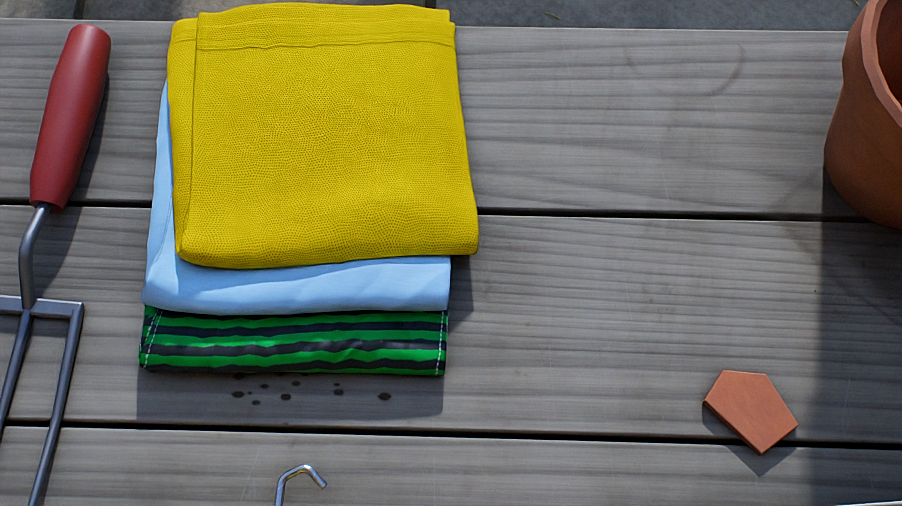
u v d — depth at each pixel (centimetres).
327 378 51.6
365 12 59.6
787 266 53.6
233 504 49.3
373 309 51.1
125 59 59.3
